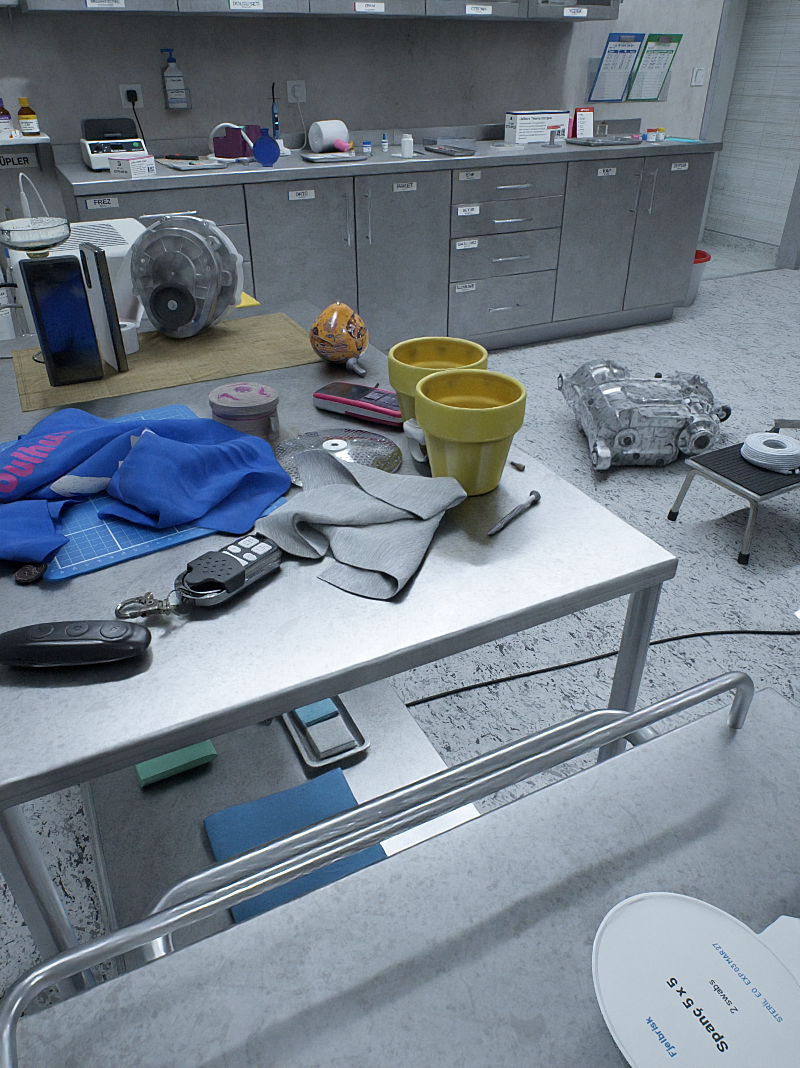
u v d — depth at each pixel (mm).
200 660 529
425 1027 328
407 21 3347
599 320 4017
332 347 993
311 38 3210
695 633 1931
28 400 928
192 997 339
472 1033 326
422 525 657
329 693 523
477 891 382
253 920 370
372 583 595
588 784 438
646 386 2683
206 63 3083
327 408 890
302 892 1051
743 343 3888
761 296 4644
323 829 461
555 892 381
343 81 3349
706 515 2439
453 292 3448
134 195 2682
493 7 3166
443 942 360
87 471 702
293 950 357
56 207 3091
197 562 596
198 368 1020
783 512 2453
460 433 669
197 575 580
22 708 490
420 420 695
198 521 677
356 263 3183
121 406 913
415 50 3421
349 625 561
